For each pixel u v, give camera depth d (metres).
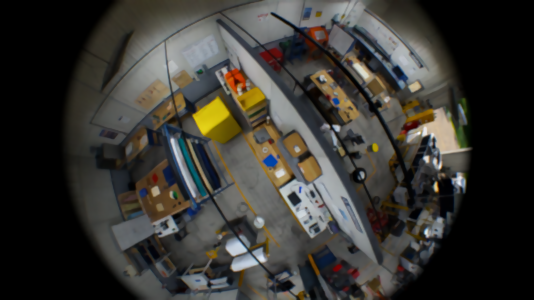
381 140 3.697
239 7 1.809
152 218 2.419
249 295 2.395
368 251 1.073
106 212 1.525
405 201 2.633
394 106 4.053
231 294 1.555
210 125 2.491
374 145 3.289
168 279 1.858
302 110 1.333
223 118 2.533
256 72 1.822
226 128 2.972
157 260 2.147
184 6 1.198
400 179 3.324
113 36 0.675
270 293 2.434
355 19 3.316
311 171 1.515
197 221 3.171
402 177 3.313
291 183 2.615
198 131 3.825
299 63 4.412
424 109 3.804
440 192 1.378
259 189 3.433
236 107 3.987
